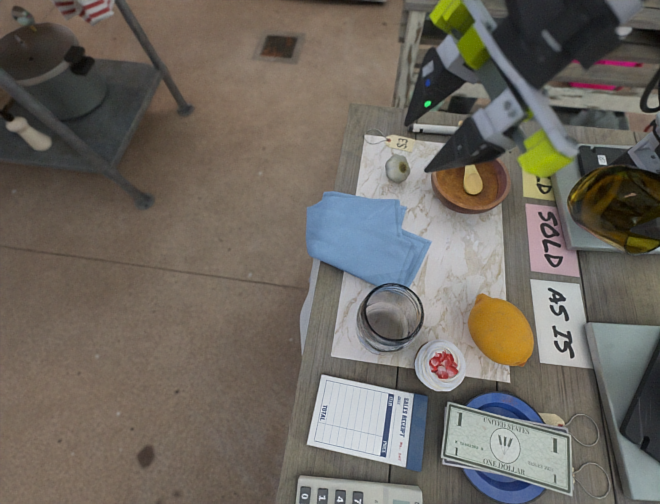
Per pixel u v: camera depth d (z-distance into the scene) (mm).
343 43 1895
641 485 371
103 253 1378
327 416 408
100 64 1469
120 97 1388
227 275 1335
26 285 1323
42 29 1217
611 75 934
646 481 372
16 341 1235
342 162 574
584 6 174
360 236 506
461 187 539
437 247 508
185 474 1062
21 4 2067
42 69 1152
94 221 1439
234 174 1533
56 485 1053
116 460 1079
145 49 1368
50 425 1122
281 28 1953
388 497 368
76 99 1282
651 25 746
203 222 1433
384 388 420
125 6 1219
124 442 1100
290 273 1336
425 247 506
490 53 208
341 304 473
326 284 486
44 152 1273
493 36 210
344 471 392
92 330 1250
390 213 528
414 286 483
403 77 969
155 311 1277
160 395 1157
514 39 198
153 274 1339
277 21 1979
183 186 1509
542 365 438
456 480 388
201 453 1085
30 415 1135
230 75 1797
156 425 1119
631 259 498
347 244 500
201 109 1699
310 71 1804
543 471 376
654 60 967
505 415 414
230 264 1354
